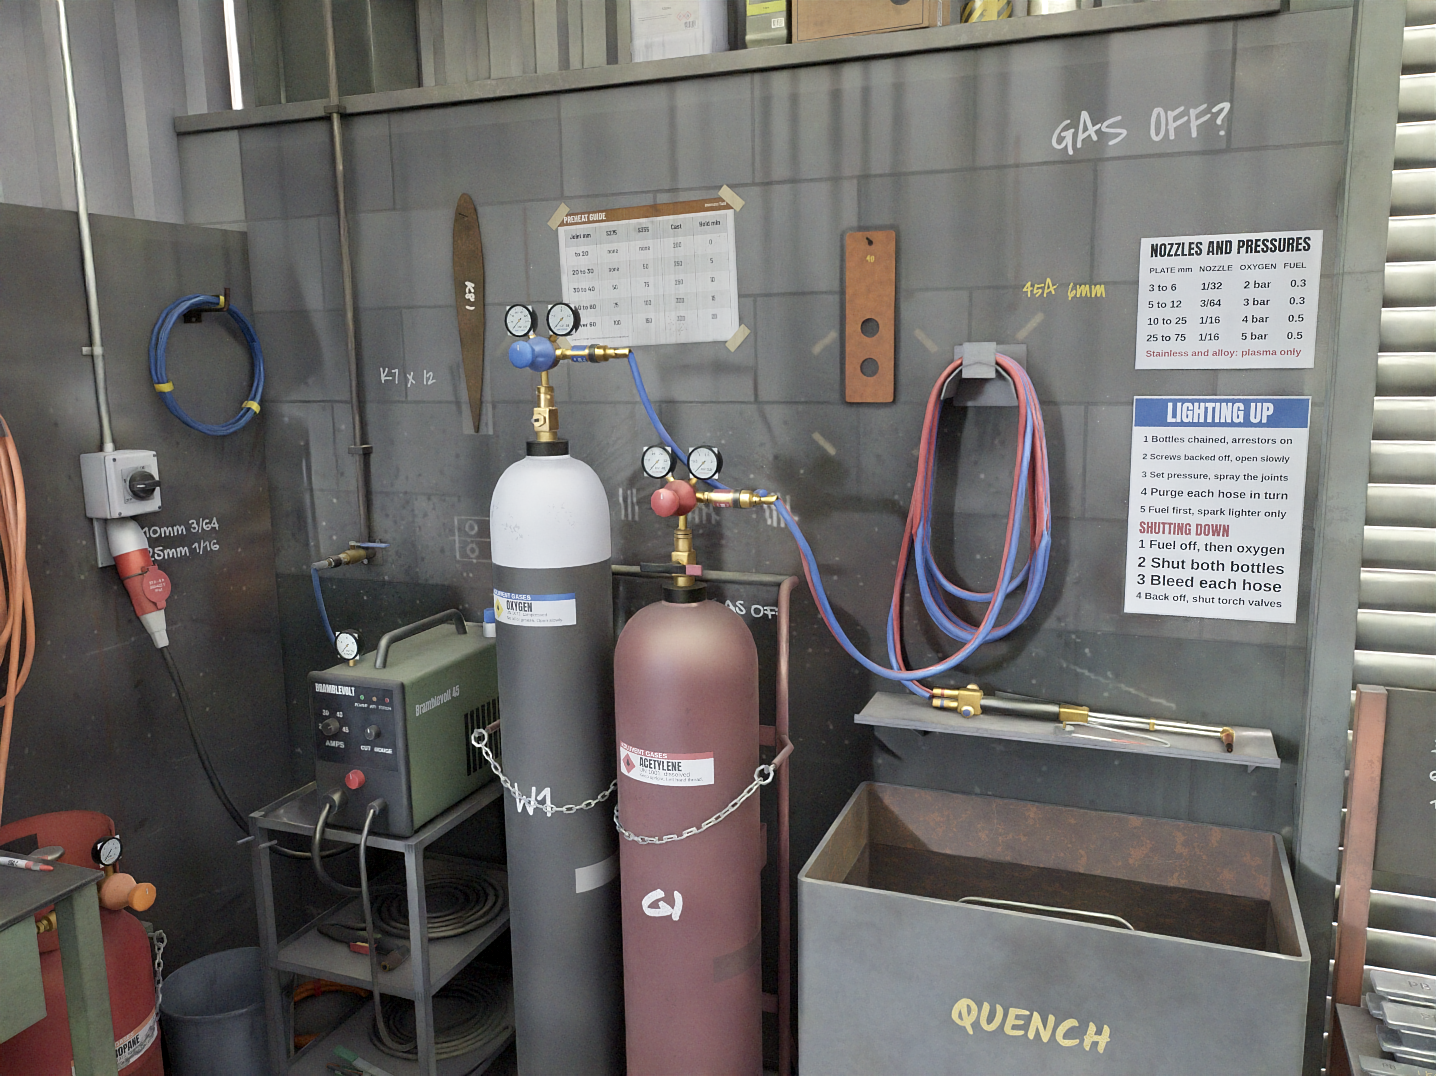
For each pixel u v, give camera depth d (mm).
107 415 2440
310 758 3024
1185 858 2210
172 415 2632
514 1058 2725
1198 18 1978
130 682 2556
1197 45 1997
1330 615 1982
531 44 2702
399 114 2607
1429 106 1831
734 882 2058
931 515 2305
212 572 2764
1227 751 1997
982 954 1889
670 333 2449
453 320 2643
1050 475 2207
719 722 1992
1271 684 2122
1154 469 2133
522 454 2632
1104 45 2050
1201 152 2022
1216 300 2048
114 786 2528
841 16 2206
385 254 2682
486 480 2679
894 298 2255
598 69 2396
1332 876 2050
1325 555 1969
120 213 2755
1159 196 2058
